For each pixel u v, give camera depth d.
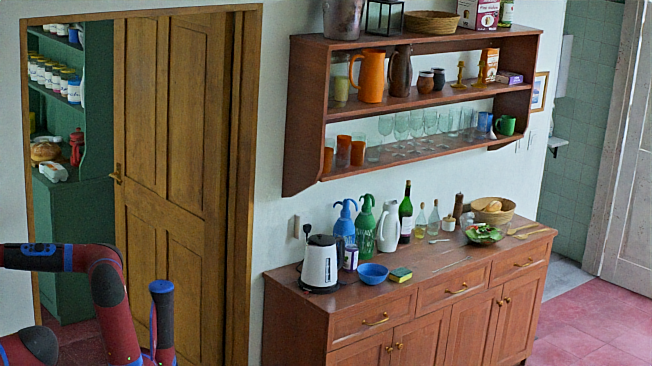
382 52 3.656
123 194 4.366
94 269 2.405
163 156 3.993
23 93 2.771
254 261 3.703
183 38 3.705
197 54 3.644
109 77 4.537
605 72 5.748
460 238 4.252
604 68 5.749
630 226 5.671
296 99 3.498
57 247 2.505
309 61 3.393
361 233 3.991
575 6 5.839
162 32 3.815
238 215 3.660
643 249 5.626
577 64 5.916
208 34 3.568
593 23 5.751
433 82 3.866
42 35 4.831
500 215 4.413
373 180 4.055
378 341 3.711
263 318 3.820
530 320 4.577
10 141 2.790
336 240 3.622
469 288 4.075
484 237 4.146
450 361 4.149
